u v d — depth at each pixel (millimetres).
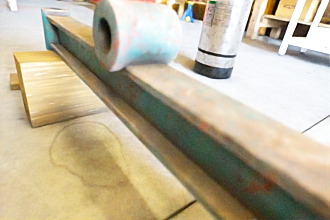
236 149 132
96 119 534
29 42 1080
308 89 1002
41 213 302
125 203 334
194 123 158
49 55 463
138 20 209
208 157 182
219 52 878
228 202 165
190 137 196
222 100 181
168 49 241
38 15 1908
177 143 213
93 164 398
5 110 516
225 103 176
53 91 458
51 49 527
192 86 201
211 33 861
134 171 397
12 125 468
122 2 209
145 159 430
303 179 106
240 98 785
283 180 112
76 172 376
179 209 339
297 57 1758
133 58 222
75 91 491
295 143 135
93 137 470
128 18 203
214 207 160
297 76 1193
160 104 223
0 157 383
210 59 902
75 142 447
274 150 125
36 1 3032
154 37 222
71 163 393
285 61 1533
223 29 835
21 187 334
